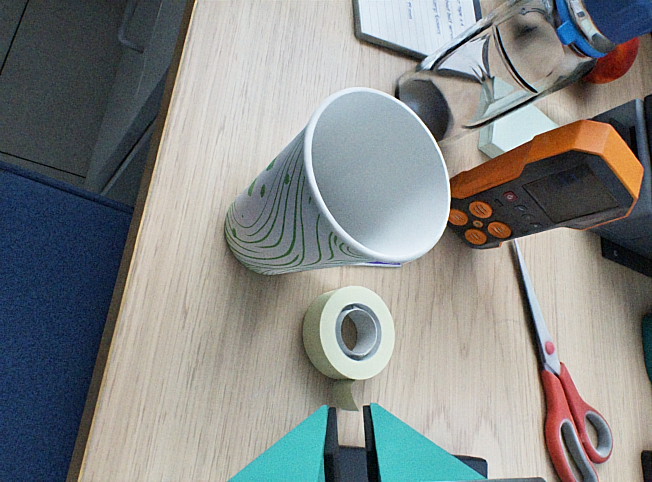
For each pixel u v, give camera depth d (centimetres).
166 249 27.7
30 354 46.5
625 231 50.0
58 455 46.3
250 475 9.7
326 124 25.2
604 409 46.2
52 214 51.0
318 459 10.2
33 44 98.8
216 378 27.6
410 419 34.0
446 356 37.1
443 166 24.8
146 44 71.4
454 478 9.0
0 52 95.3
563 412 41.1
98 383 25.1
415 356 35.5
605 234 51.2
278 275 31.1
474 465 33.4
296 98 35.1
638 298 54.1
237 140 31.8
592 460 42.4
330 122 25.1
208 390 27.2
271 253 26.3
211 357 27.7
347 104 23.7
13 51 96.6
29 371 46.1
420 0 44.0
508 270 43.3
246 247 27.9
